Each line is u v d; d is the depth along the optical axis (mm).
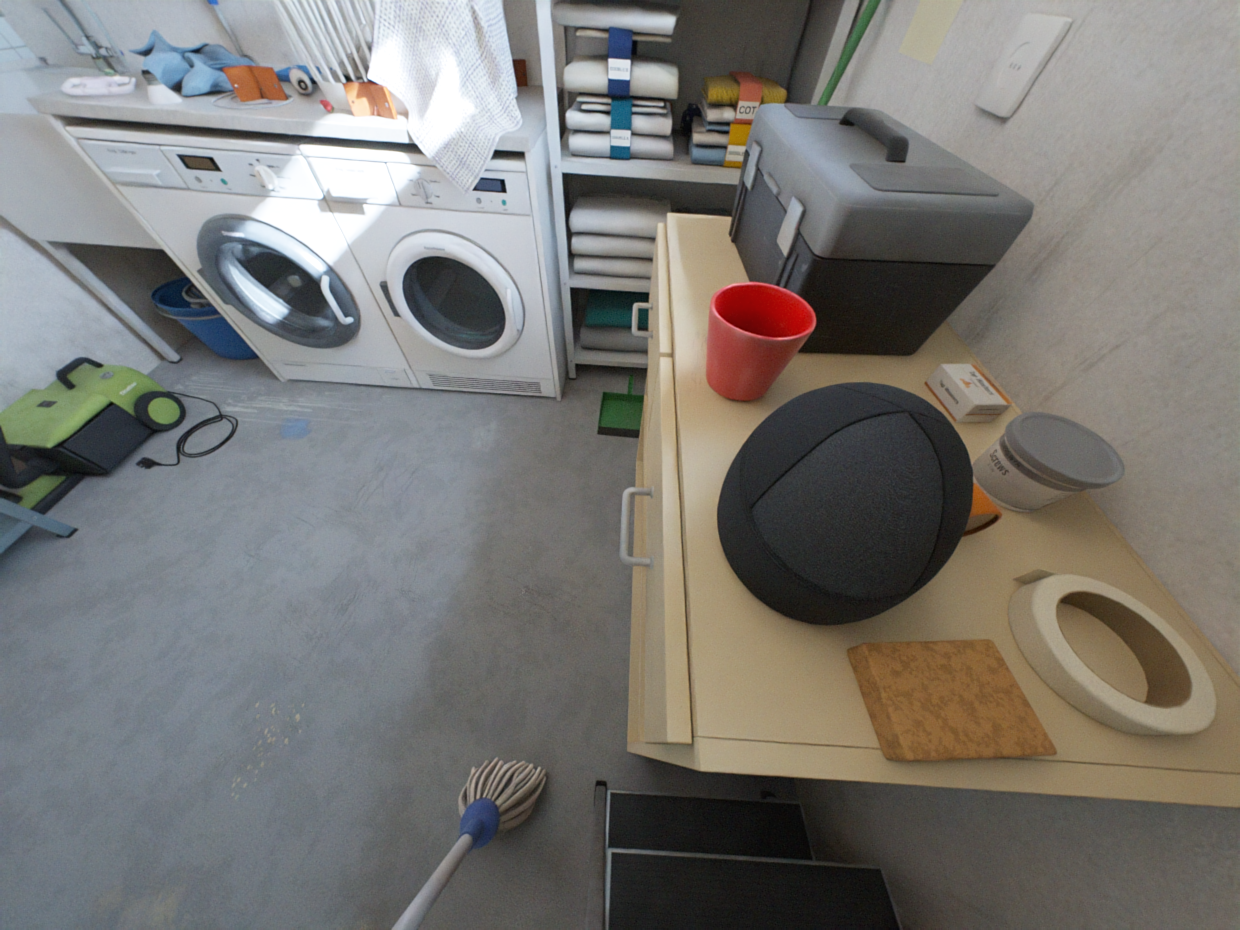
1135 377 361
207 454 1431
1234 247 308
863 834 684
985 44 545
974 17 567
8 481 1128
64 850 816
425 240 1132
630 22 927
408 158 1004
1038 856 415
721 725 257
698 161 1131
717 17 1166
